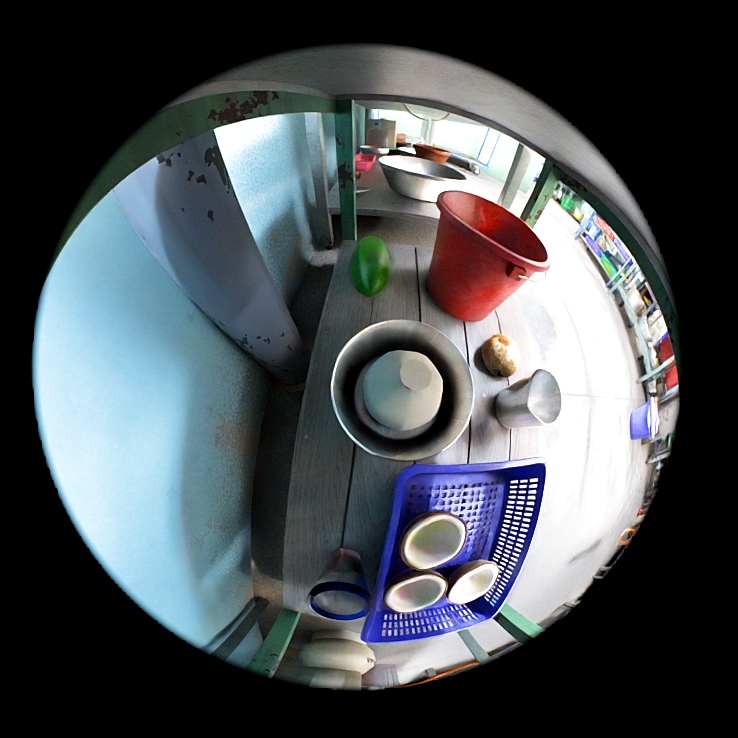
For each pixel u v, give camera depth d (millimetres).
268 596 289
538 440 337
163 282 161
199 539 195
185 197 80
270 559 355
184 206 86
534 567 257
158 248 101
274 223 395
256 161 227
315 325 604
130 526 67
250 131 152
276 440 486
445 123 1029
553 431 464
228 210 129
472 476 319
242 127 128
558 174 131
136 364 139
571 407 487
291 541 282
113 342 100
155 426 168
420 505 310
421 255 529
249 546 362
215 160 78
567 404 493
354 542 285
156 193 55
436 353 373
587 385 513
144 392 153
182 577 100
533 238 265
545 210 1379
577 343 589
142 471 129
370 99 146
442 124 1062
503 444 342
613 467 325
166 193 62
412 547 249
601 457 376
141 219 64
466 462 336
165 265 125
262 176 272
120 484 83
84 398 57
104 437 79
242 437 404
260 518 405
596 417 454
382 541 285
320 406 380
